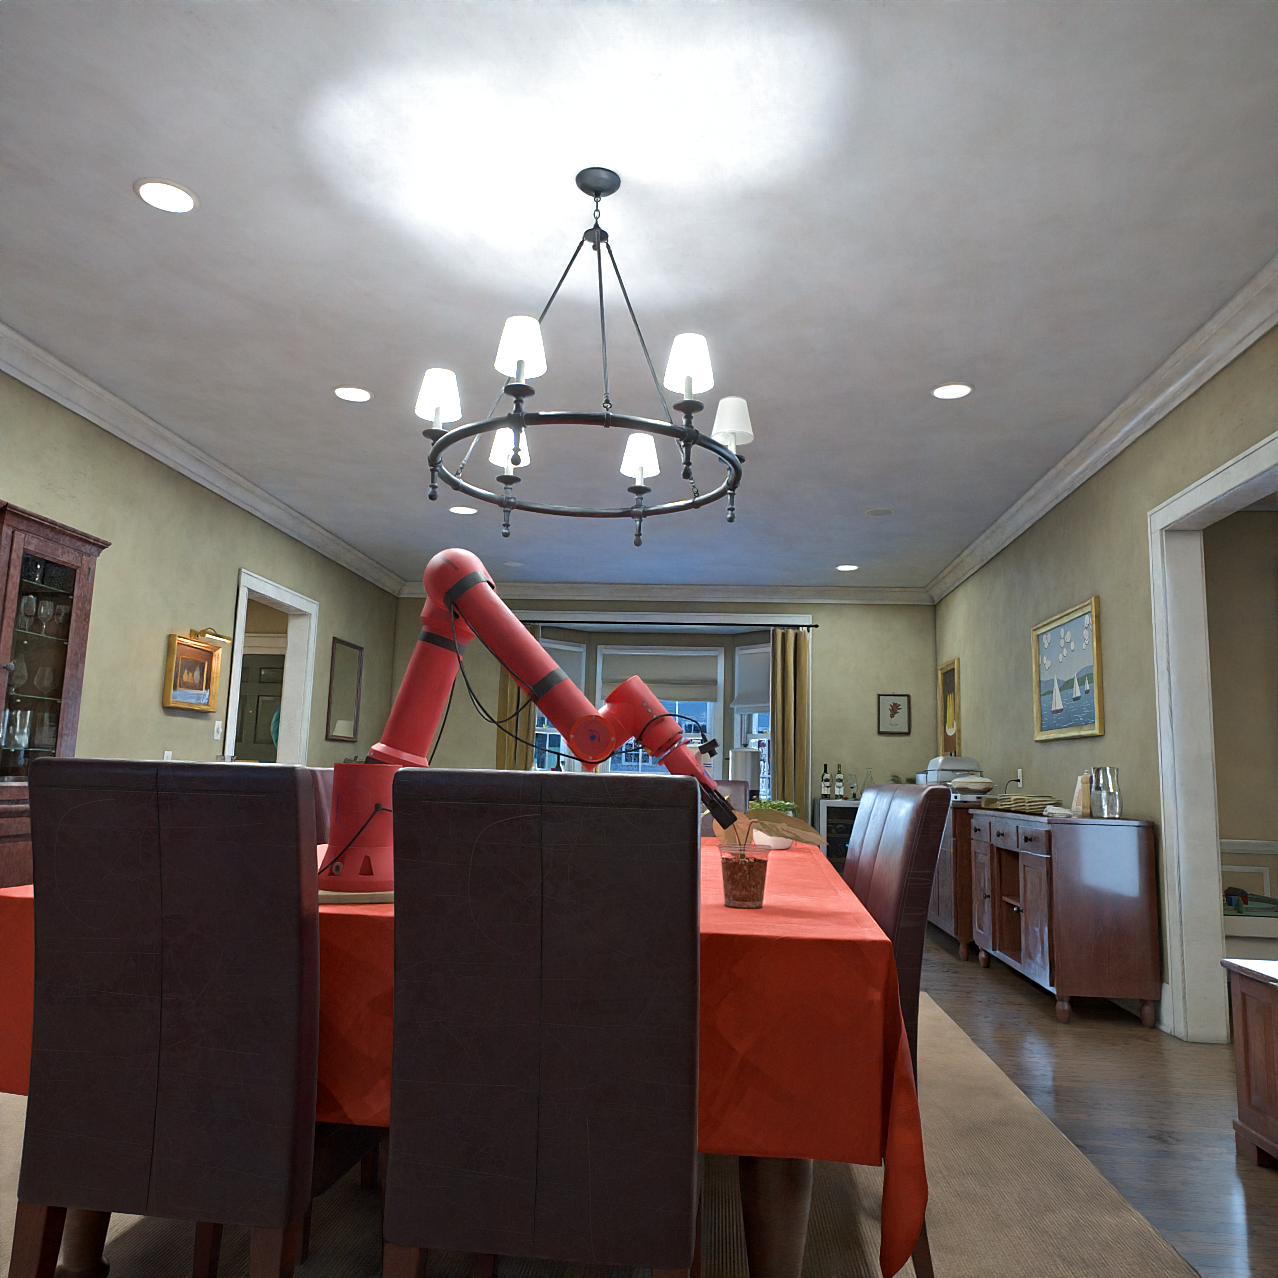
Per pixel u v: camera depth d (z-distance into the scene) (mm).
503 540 7395
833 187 2902
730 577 8487
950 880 5729
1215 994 3936
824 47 2352
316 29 2343
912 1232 1266
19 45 2425
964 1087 3215
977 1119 2907
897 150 2725
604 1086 1266
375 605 8600
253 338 4042
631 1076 1262
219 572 5926
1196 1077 3428
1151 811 4303
